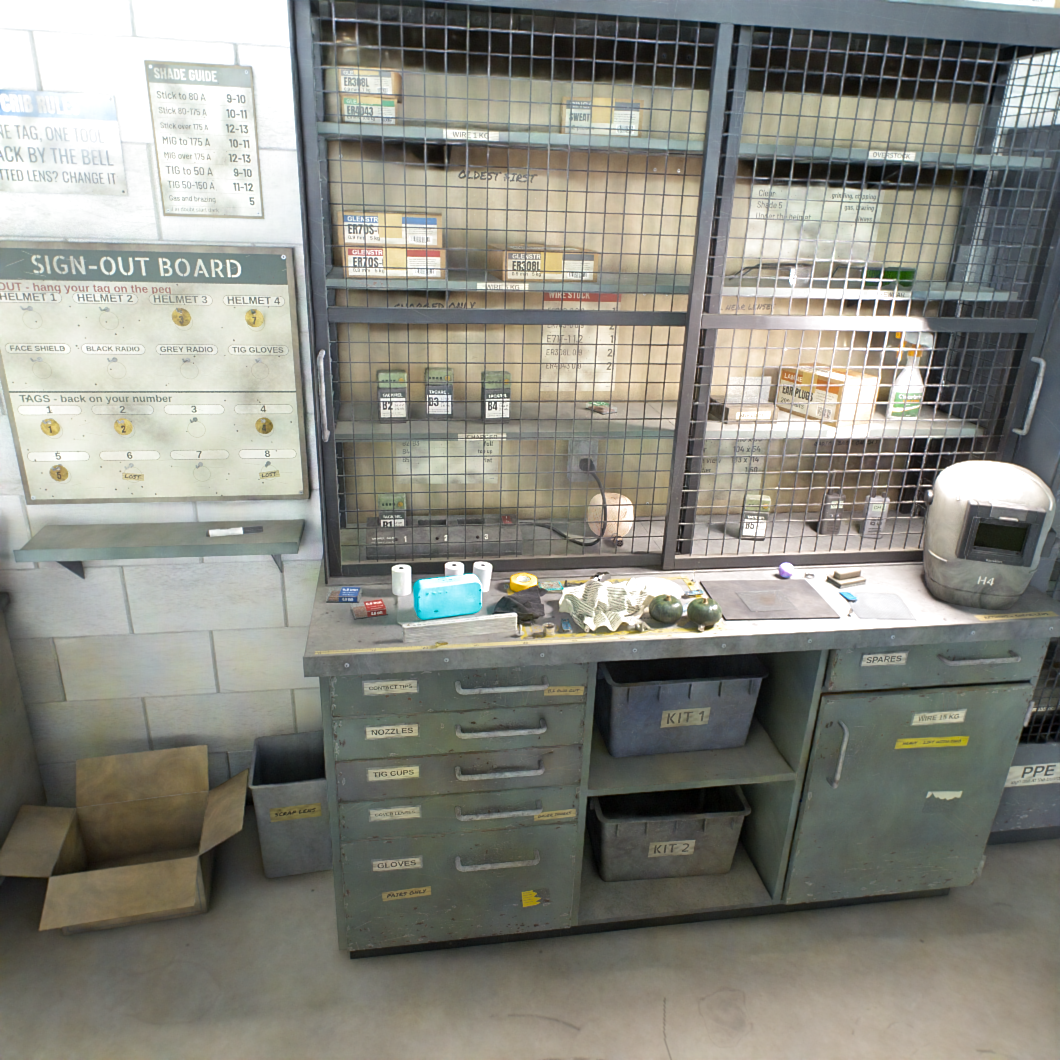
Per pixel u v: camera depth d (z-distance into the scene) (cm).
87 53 173.3
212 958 201.3
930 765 198.6
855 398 202.0
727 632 172.5
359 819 178.1
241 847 235.3
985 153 206.4
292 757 235.0
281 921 212.1
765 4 154.5
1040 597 193.6
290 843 221.7
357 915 188.2
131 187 183.9
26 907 213.4
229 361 198.2
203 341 195.5
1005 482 177.3
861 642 177.5
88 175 181.3
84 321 189.8
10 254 182.3
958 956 209.5
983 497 177.0
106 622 221.6
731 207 169.1
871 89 199.6
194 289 190.9
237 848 234.8
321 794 217.6
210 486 208.9
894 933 215.4
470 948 206.6
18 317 187.4
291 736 232.5
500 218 197.5
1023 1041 188.6
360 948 192.2
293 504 217.3
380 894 186.9
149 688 231.0
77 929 206.0
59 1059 177.0
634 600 177.0
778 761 200.6
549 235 200.7
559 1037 185.6
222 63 177.7
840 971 204.2
